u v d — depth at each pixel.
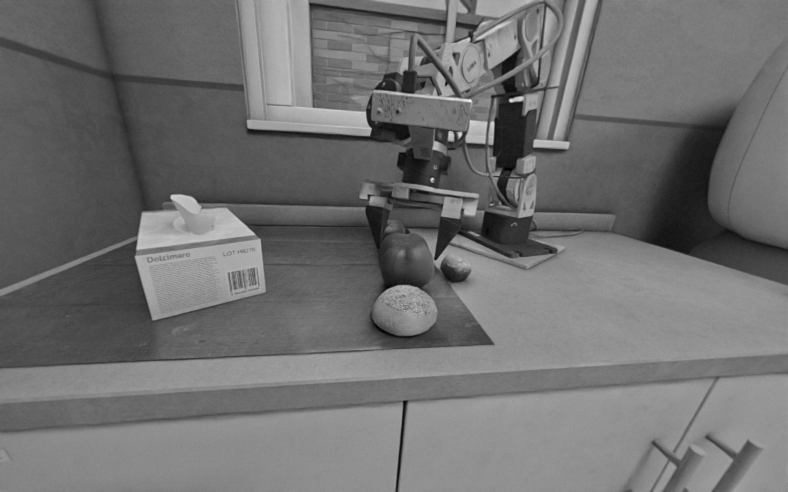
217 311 0.313
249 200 0.667
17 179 0.394
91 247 0.508
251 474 0.261
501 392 0.262
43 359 0.233
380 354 0.263
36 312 0.294
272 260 0.463
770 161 0.549
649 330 0.326
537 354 0.275
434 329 0.303
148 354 0.245
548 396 0.280
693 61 0.696
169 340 0.263
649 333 0.320
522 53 0.434
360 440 0.265
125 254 0.454
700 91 0.725
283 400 0.230
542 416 0.290
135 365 0.234
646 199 0.815
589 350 0.285
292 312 0.319
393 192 0.372
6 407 0.198
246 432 0.243
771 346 0.309
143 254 0.269
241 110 0.601
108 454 0.231
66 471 0.231
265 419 0.241
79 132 0.484
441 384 0.248
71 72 0.470
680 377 0.290
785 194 0.532
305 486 0.277
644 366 0.277
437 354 0.267
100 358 0.237
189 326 0.285
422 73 0.336
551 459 0.318
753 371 0.304
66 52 0.461
